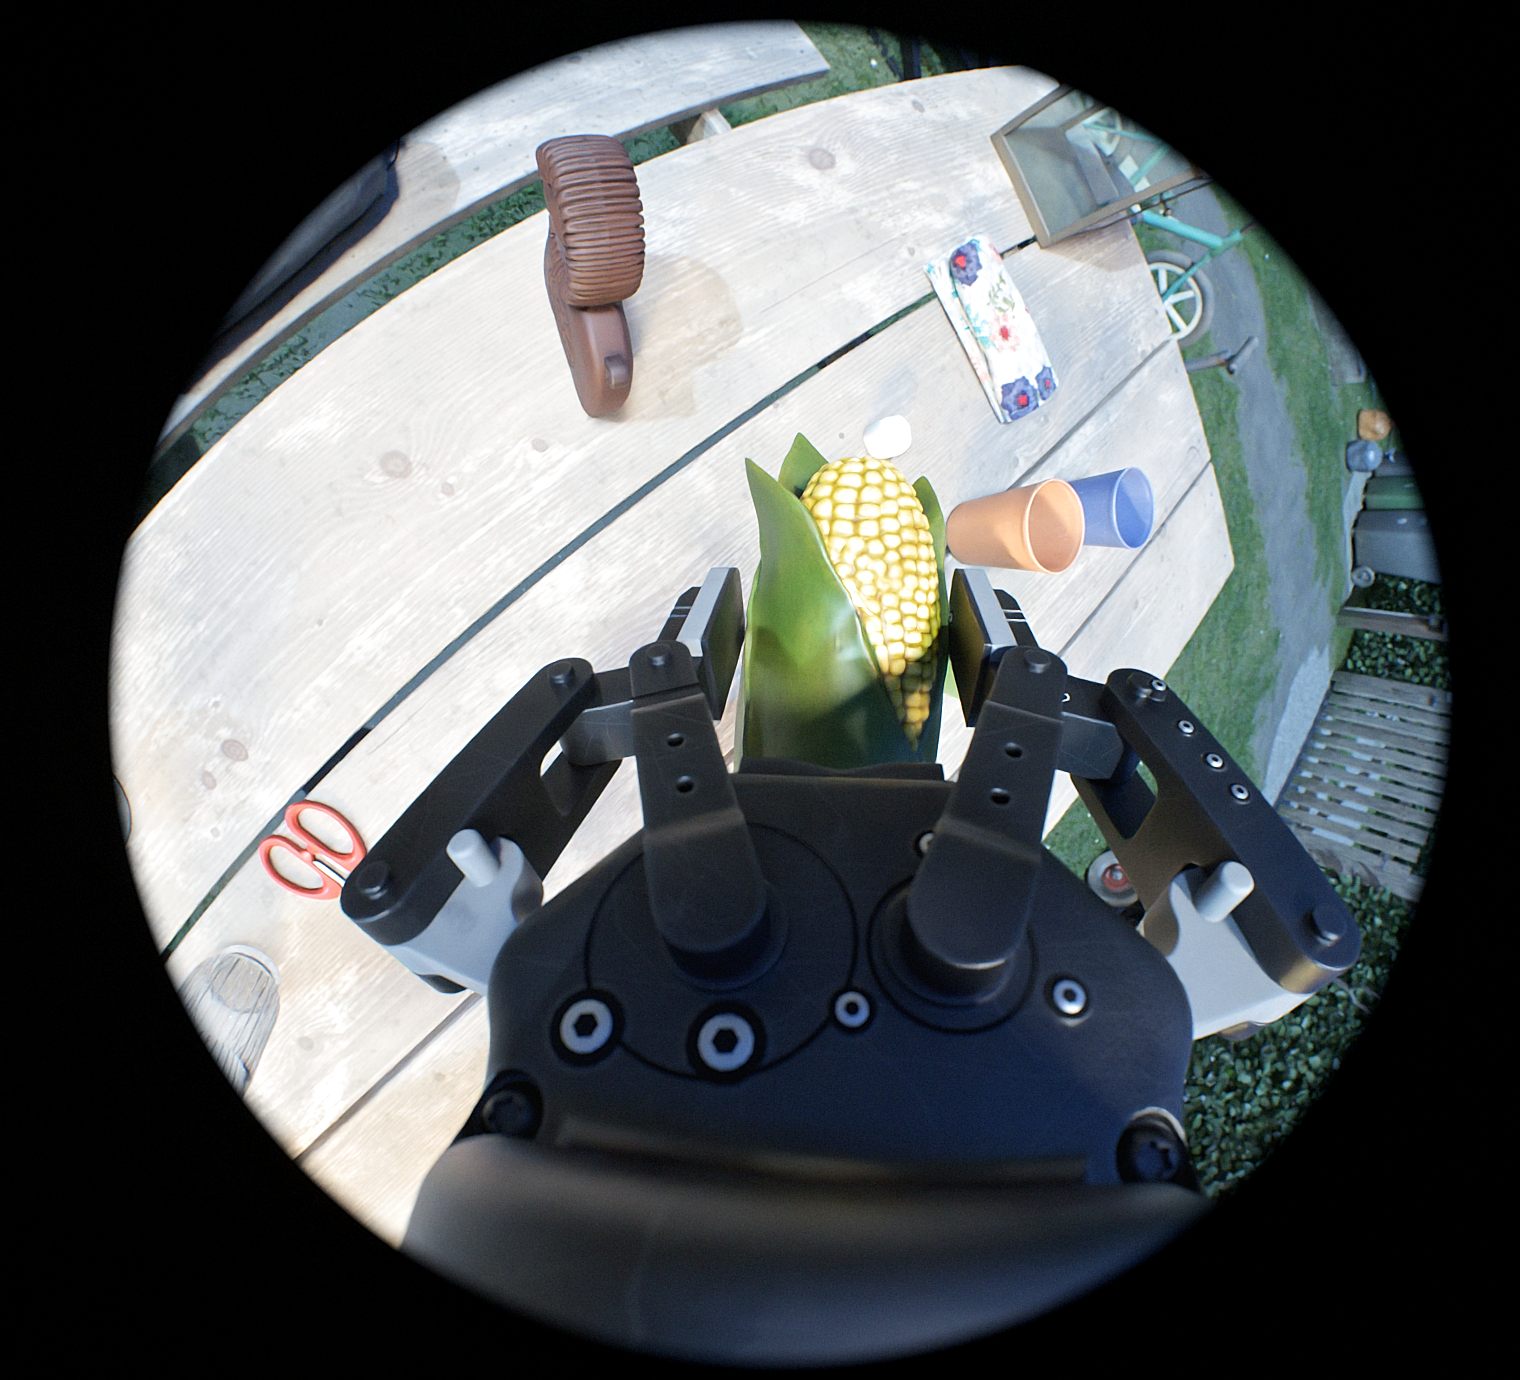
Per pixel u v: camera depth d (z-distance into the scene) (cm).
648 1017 5.1
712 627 11.0
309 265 40.7
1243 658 242.5
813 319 37.2
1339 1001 210.7
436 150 42.7
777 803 7.2
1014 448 48.3
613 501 34.0
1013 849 5.5
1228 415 200.2
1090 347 50.8
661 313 32.6
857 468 12.1
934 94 36.8
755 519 38.7
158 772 24.1
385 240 43.6
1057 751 6.9
